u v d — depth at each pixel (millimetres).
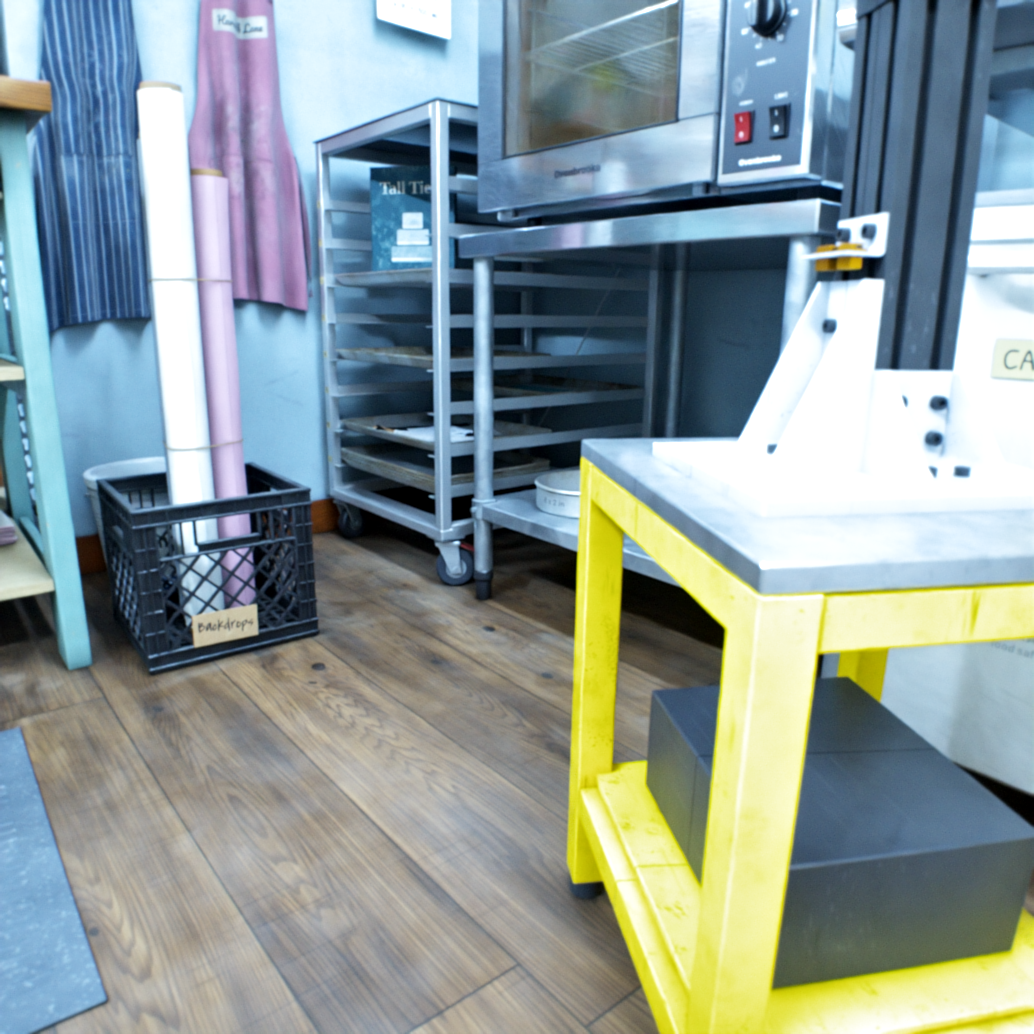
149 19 1608
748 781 392
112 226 1633
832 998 505
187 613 1291
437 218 1492
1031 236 696
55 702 1183
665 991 529
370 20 1910
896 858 497
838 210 946
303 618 1426
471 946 739
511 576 1788
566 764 1047
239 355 1888
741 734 389
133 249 1633
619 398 1937
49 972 685
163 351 1288
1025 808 947
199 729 1118
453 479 1681
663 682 1283
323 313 1917
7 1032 623
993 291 733
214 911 775
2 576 1262
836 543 396
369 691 1241
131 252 1633
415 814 937
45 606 1567
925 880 506
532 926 765
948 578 379
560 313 2275
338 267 2000
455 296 2241
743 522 434
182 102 1214
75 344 1658
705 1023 442
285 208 1861
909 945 520
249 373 1913
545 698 1226
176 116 1206
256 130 1757
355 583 1730
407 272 1631
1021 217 699
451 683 1272
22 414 1975
